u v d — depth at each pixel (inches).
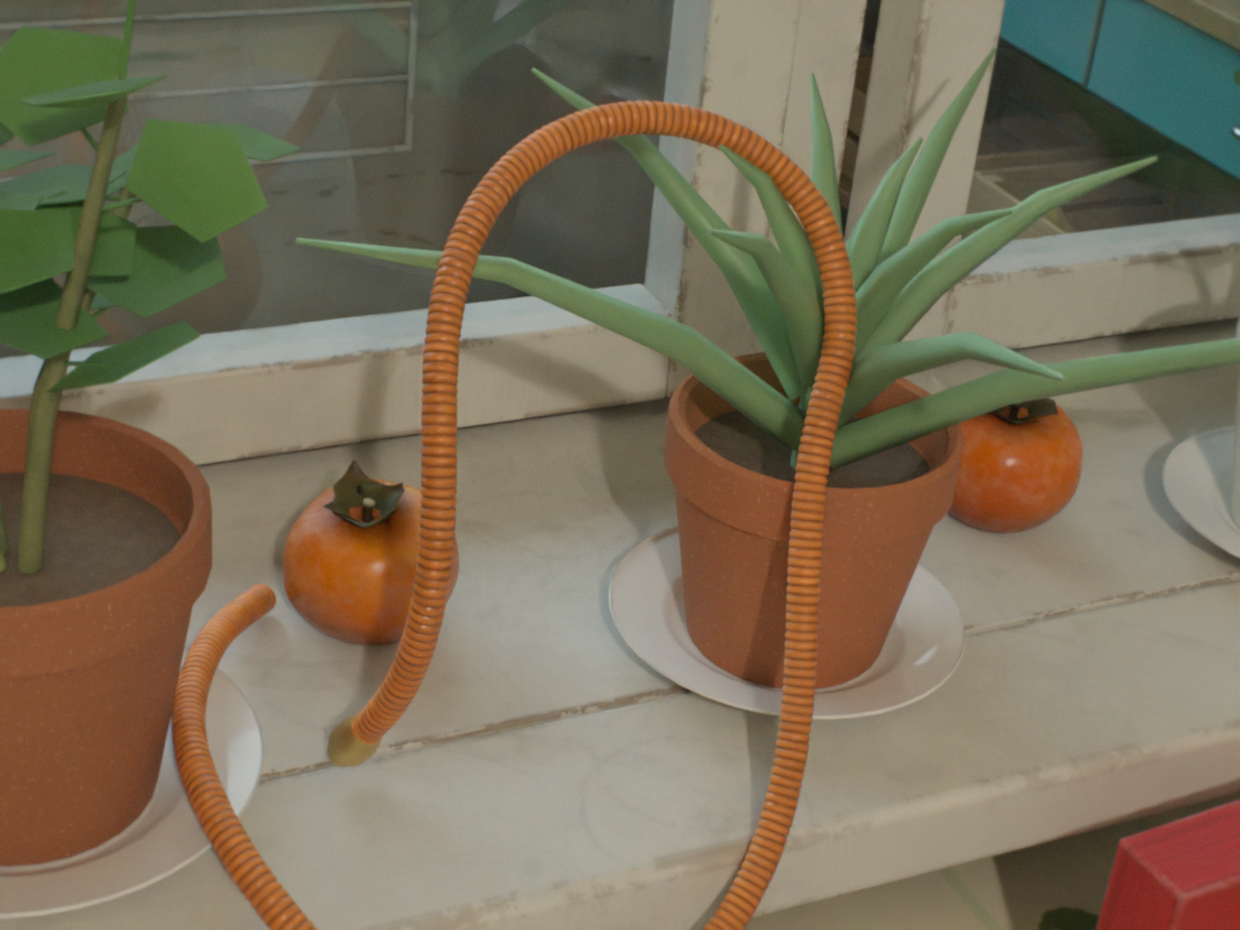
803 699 31.09
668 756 32.80
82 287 25.72
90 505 29.99
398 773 31.84
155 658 28.13
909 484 31.99
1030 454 38.21
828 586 32.74
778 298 30.91
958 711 34.52
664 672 33.49
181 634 28.76
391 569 33.25
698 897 31.12
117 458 30.43
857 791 32.46
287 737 32.36
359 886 29.61
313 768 31.91
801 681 31.10
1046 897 37.90
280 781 31.43
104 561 28.79
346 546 33.32
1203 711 35.14
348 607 33.47
